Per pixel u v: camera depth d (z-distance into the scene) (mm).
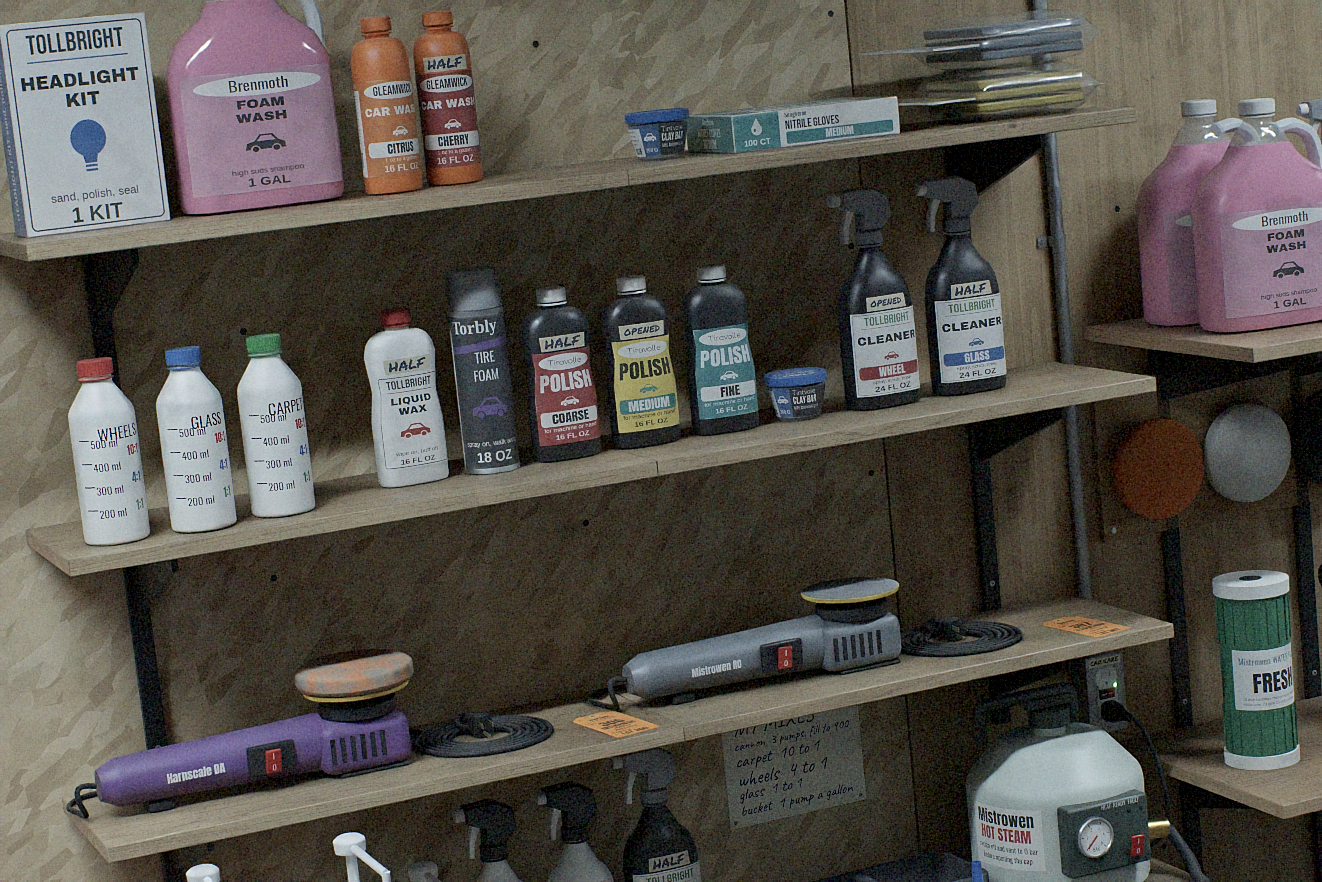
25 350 3167
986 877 3494
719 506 3543
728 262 3512
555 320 3253
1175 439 3744
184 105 3047
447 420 3382
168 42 3197
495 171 3374
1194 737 3791
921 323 3634
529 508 3438
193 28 3060
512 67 3369
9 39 2965
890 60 3576
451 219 3358
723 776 3585
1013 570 3730
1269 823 3945
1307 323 3528
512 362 3409
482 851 3357
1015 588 3734
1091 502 3769
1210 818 3902
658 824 3434
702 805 3577
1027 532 3732
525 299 3407
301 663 3339
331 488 3247
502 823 3356
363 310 3325
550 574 3458
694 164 3194
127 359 3216
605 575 3489
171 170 3214
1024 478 3722
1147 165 3749
